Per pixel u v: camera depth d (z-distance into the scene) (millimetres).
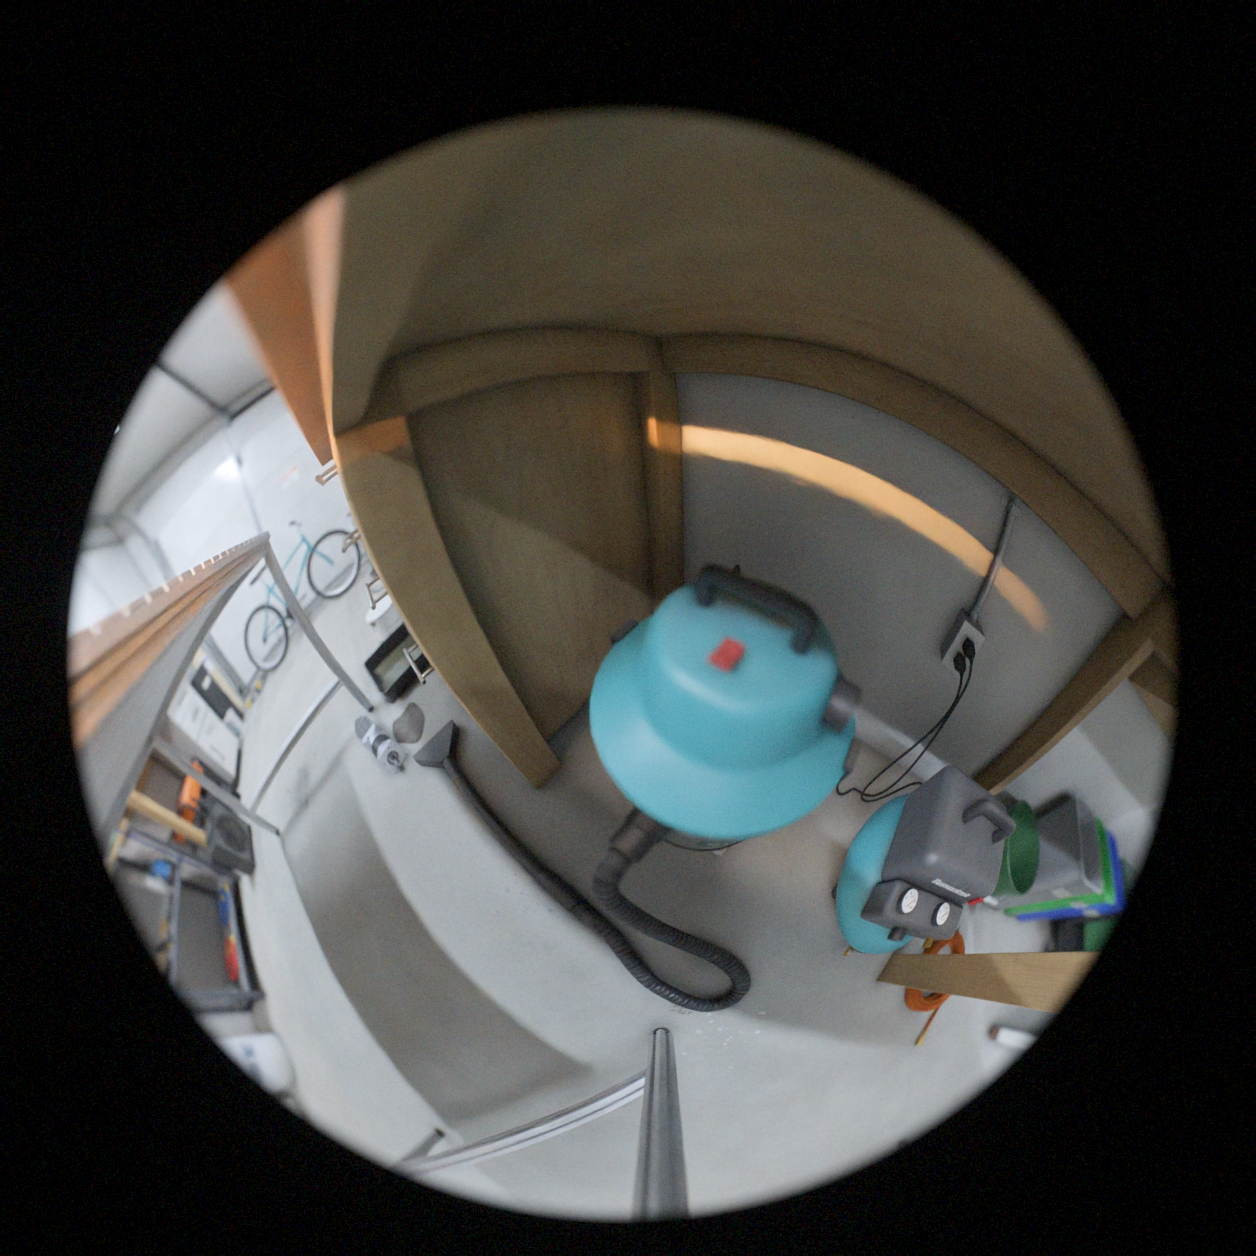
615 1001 339
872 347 98
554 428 369
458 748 811
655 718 342
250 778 615
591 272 75
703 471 566
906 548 350
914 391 123
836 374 208
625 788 341
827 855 508
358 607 1540
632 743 356
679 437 529
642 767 340
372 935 355
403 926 417
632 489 566
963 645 289
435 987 295
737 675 282
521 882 559
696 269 66
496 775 751
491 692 481
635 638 467
